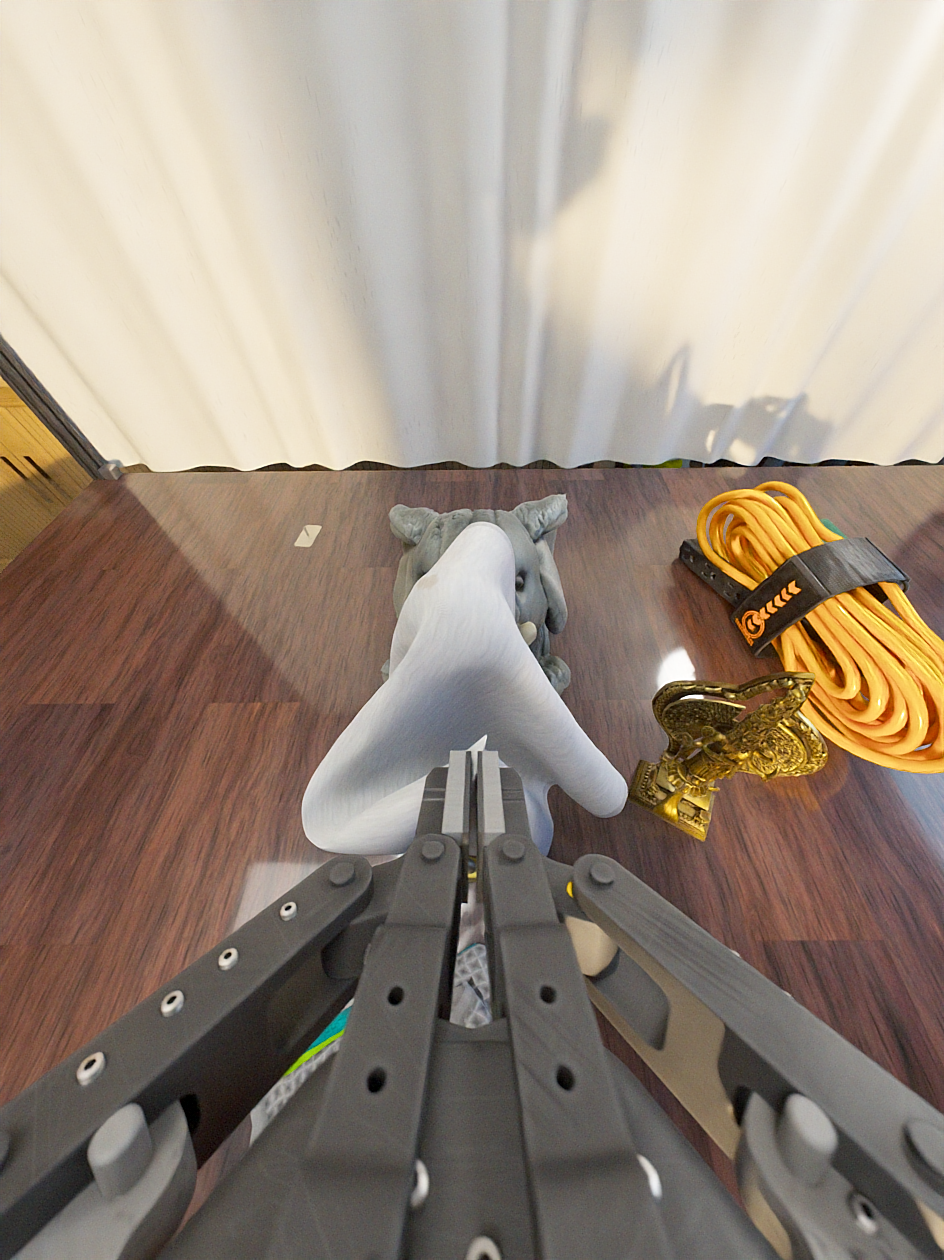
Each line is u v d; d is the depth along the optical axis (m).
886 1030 0.262
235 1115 0.064
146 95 0.367
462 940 0.292
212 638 0.457
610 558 0.531
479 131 0.382
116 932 0.296
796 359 0.540
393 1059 0.052
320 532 0.567
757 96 0.368
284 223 0.441
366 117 0.379
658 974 0.069
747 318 0.515
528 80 0.363
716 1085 0.063
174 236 0.452
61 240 0.450
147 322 0.508
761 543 0.411
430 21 0.342
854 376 0.560
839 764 0.366
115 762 0.372
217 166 0.402
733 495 0.442
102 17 0.336
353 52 0.350
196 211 0.428
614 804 0.220
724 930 0.294
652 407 0.592
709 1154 0.232
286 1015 0.076
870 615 0.323
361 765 0.167
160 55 0.356
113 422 0.619
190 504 0.608
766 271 0.478
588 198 0.426
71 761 0.373
